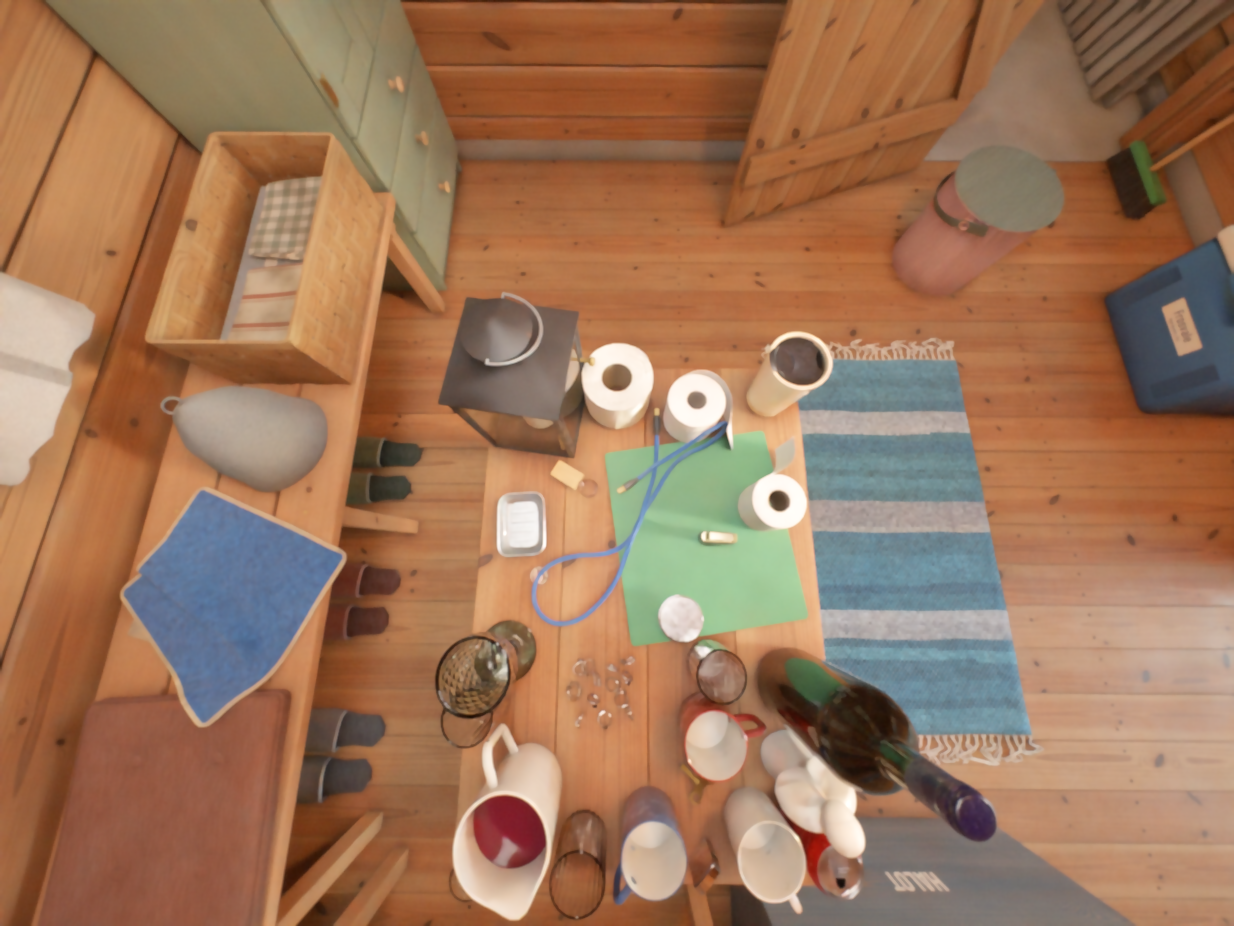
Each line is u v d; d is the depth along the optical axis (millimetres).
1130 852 1131
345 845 1016
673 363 1487
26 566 744
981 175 1275
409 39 1239
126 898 721
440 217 1458
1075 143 1723
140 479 919
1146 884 1114
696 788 599
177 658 834
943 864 972
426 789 1169
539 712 627
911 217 1640
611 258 1594
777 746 584
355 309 992
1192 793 1165
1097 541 1334
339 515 920
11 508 725
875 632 1261
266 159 973
